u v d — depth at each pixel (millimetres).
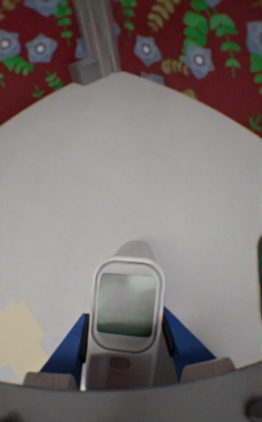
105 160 197
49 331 140
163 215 163
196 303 132
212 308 128
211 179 170
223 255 142
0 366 132
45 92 275
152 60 221
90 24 192
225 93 180
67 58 247
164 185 174
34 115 261
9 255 171
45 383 64
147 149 195
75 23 201
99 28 200
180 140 194
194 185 170
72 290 150
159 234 157
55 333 139
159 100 230
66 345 89
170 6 129
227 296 129
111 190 180
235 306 125
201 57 165
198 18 122
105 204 176
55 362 78
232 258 139
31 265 164
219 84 177
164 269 146
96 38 213
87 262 157
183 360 72
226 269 137
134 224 164
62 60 246
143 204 170
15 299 154
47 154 215
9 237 179
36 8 152
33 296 153
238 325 119
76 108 248
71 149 212
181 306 133
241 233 146
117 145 203
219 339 119
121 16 183
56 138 225
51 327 141
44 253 166
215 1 91
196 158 182
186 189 169
